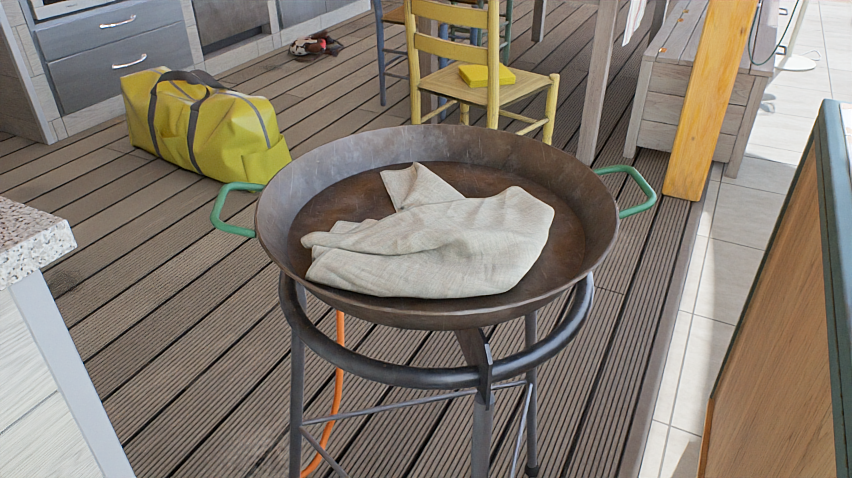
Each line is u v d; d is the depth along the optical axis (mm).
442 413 1480
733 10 1919
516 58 3756
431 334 1699
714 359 1617
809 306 744
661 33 2608
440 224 690
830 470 514
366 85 3360
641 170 2517
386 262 632
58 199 2325
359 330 1713
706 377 1564
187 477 1326
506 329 1715
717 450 1129
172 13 3107
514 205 752
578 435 1446
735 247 2051
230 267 1961
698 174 2237
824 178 804
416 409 1481
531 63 3674
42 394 572
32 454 578
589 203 730
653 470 1337
